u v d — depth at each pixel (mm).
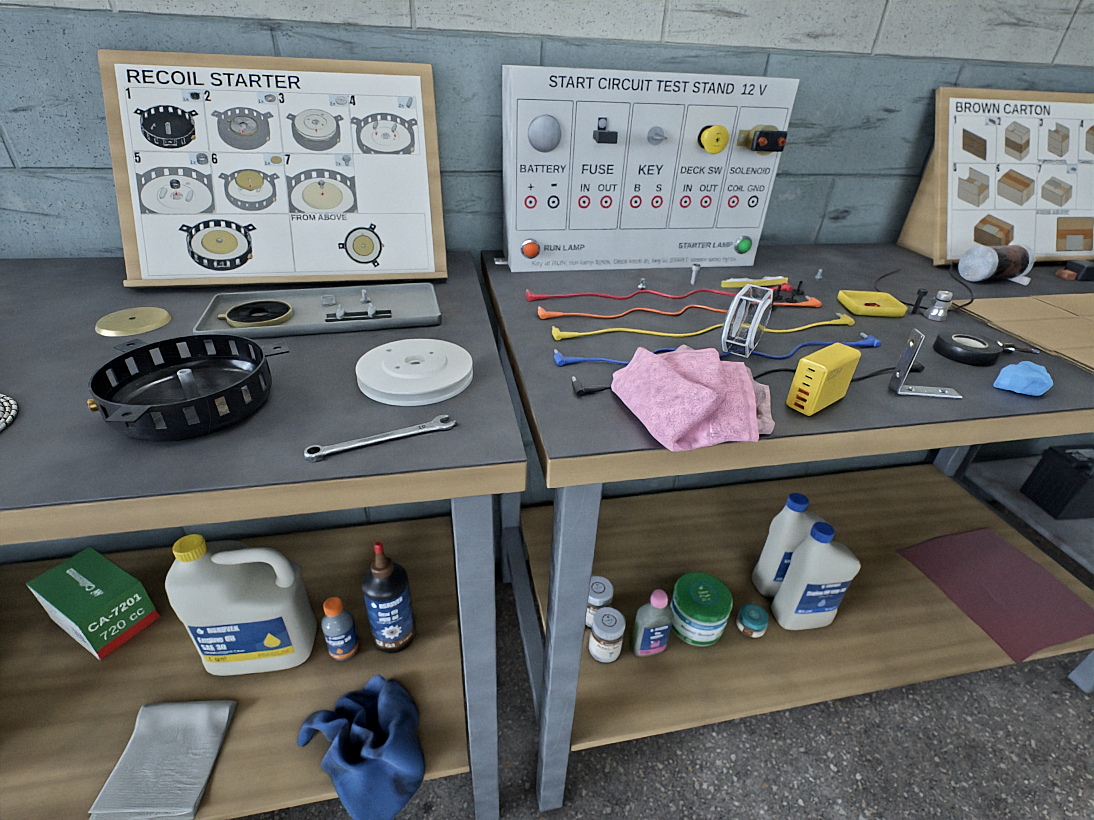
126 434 489
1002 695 1250
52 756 860
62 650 1009
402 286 818
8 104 783
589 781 1066
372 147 833
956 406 610
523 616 1132
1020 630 1131
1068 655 1345
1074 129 1082
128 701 936
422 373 581
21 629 1042
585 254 943
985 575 1253
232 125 794
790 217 1122
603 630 990
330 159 823
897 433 579
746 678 1018
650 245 957
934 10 960
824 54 964
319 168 821
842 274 996
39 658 995
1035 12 996
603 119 827
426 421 542
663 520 1363
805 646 1080
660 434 509
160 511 450
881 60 989
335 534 1279
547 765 920
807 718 1187
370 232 843
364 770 843
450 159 936
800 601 1062
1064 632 1131
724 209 948
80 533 446
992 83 1053
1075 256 1096
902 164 1107
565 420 554
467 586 633
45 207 859
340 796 829
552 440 524
